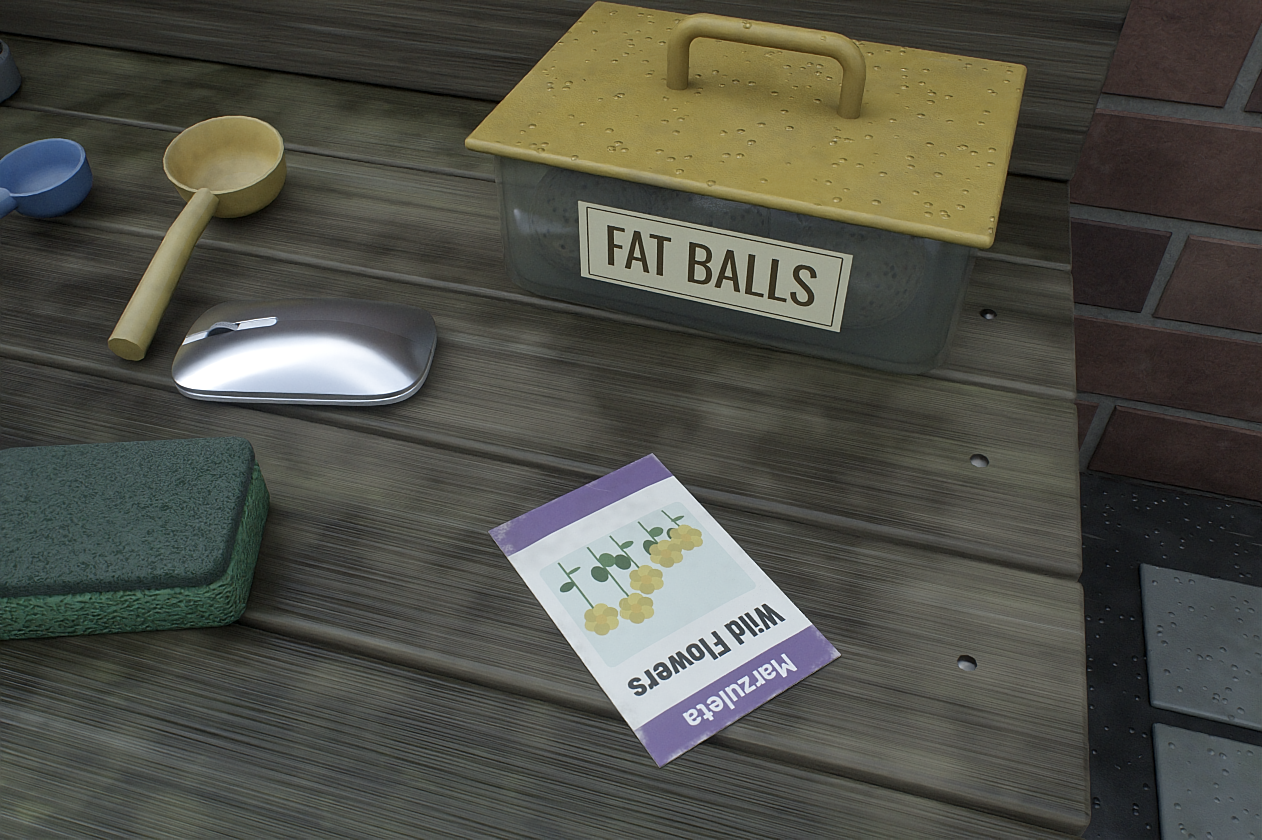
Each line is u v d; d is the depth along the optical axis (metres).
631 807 0.322
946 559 0.392
